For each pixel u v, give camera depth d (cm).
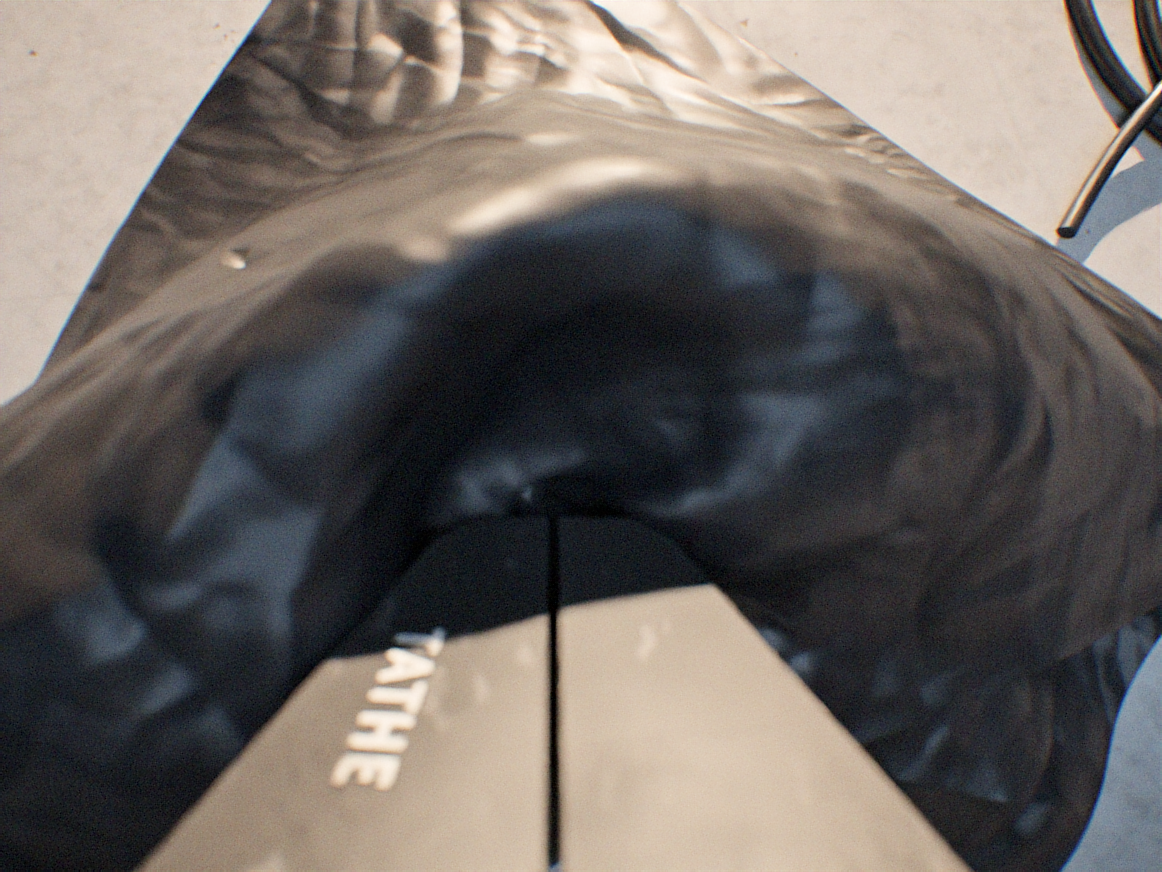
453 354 8.2
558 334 9.3
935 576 13.7
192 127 21.0
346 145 20.2
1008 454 11.6
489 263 7.7
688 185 8.4
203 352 8.0
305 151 20.4
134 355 10.0
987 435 11.0
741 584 12.8
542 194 8.1
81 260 20.3
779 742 6.7
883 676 14.3
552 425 10.8
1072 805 16.2
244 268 12.9
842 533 10.7
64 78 21.5
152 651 7.5
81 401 9.5
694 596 8.6
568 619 8.2
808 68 21.8
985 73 21.8
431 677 7.4
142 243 19.8
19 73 21.5
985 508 12.5
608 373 10.0
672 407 10.0
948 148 21.3
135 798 8.0
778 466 9.5
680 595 8.6
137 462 7.6
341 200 15.0
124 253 19.9
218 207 19.9
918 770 15.1
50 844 8.2
